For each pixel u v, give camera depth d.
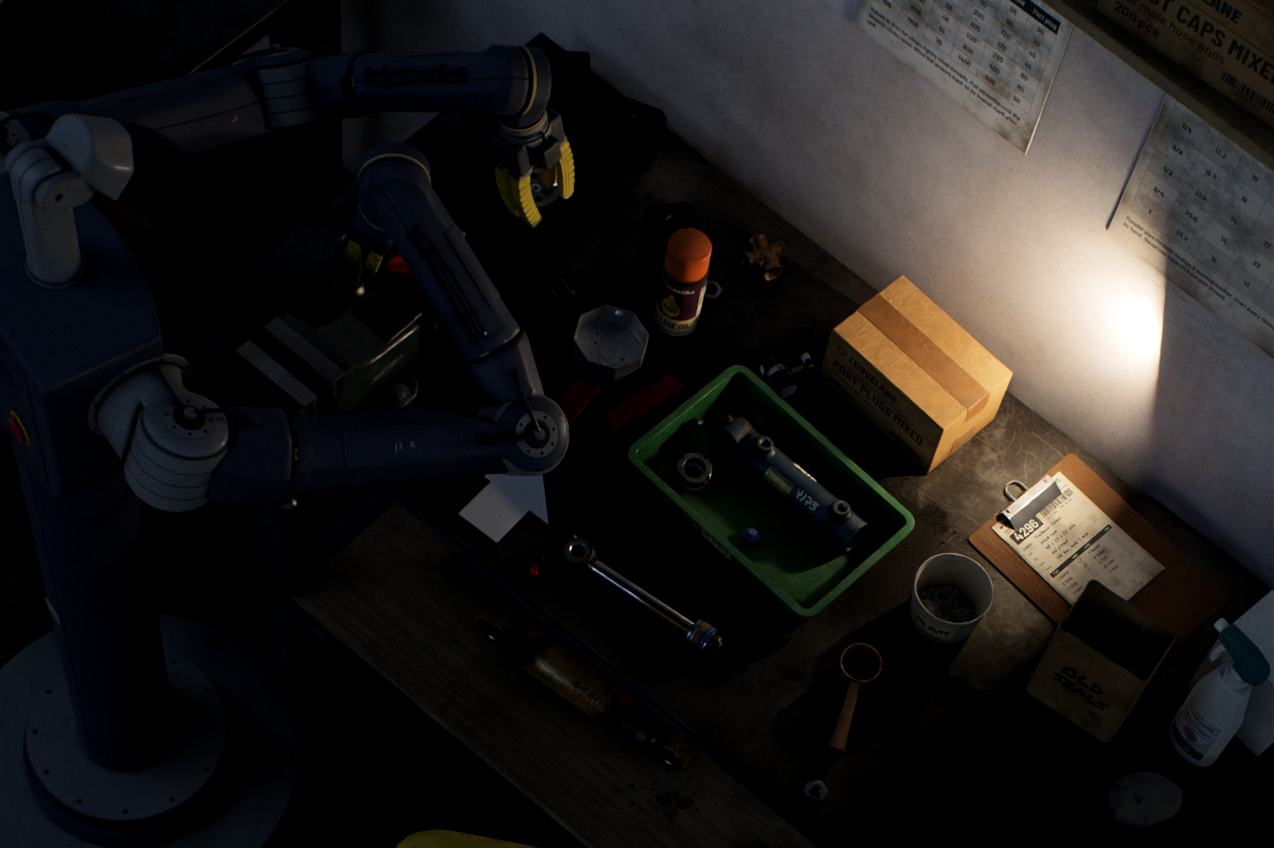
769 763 3.346
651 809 4.076
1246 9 2.681
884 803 3.348
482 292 3.109
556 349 3.577
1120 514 3.609
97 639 3.599
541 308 3.603
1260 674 3.226
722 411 3.573
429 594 4.181
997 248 3.549
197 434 2.922
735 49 3.628
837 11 3.425
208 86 3.259
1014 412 3.660
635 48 3.785
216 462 2.943
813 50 3.515
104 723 3.844
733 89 3.696
